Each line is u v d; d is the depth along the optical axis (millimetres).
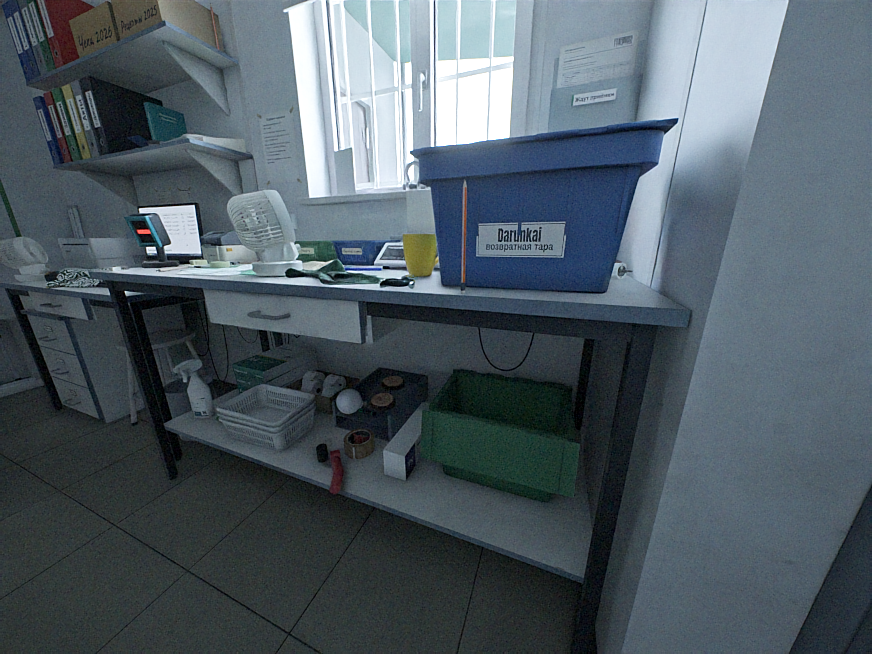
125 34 1260
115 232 2107
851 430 351
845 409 348
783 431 375
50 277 1463
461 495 856
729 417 393
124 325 1042
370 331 656
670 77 618
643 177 746
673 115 575
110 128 1443
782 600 427
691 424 412
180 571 891
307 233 1492
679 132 529
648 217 668
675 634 502
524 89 1109
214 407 1315
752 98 328
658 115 674
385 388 1332
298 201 1403
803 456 375
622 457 518
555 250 528
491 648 719
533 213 521
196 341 2089
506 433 757
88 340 1521
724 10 414
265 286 698
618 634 577
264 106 1395
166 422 1209
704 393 397
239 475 1252
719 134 392
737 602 451
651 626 515
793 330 347
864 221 305
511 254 557
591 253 511
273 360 1419
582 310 458
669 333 485
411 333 1417
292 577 873
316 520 1050
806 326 342
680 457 428
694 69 497
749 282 351
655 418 506
